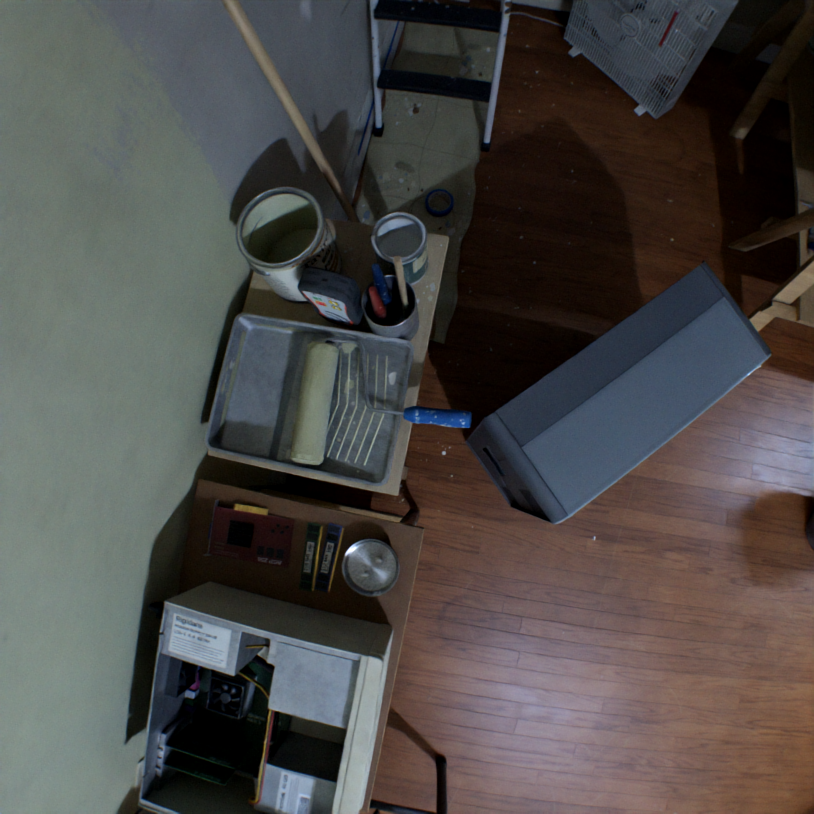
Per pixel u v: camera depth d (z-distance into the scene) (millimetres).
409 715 1503
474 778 1466
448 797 1459
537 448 950
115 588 762
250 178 980
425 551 1573
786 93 1486
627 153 1739
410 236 1007
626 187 1720
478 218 1717
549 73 1799
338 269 1025
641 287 1666
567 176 1731
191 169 763
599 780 1449
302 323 971
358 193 1746
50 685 608
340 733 902
